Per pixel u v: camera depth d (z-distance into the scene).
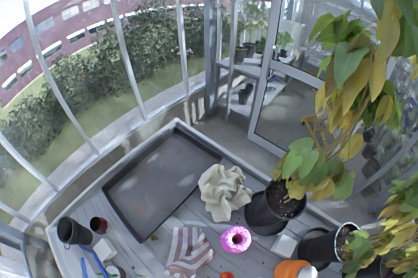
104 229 0.483
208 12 1.147
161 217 0.603
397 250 0.147
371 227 0.973
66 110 0.733
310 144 0.227
